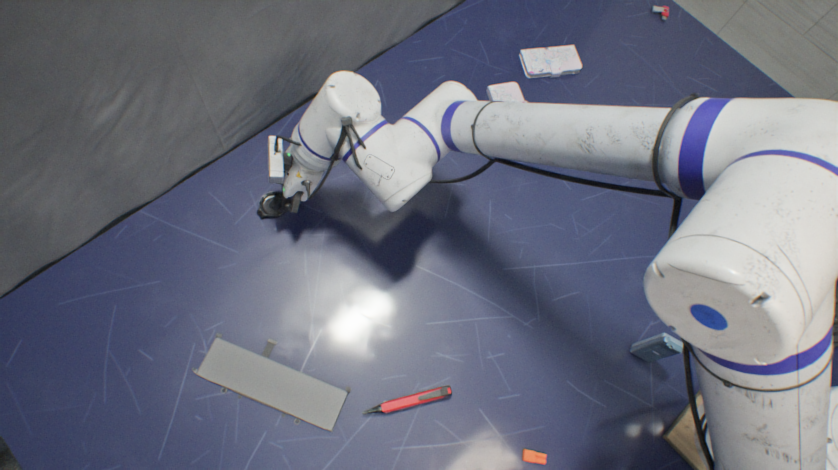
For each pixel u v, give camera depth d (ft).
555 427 3.378
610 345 3.624
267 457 3.135
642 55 4.659
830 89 6.749
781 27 6.740
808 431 1.697
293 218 3.725
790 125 1.527
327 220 3.747
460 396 3.388
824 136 1.447
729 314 1.335
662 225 4.027
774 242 1.285
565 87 4.431
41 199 2.963
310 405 3.251
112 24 2.482
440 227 3.821
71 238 3.377
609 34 4.711
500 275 3.731
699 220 1.430
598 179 4.122
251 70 3.401
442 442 3.271
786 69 7.005
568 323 3.651
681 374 3.600
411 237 3.767
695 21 4.889
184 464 3.074
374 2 3.796
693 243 1.364
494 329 3.578
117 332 3.310
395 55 4.365
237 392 3.239
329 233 3.711
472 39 4.519
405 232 3.777
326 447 3.190
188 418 3.168
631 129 1.982
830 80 6.685
